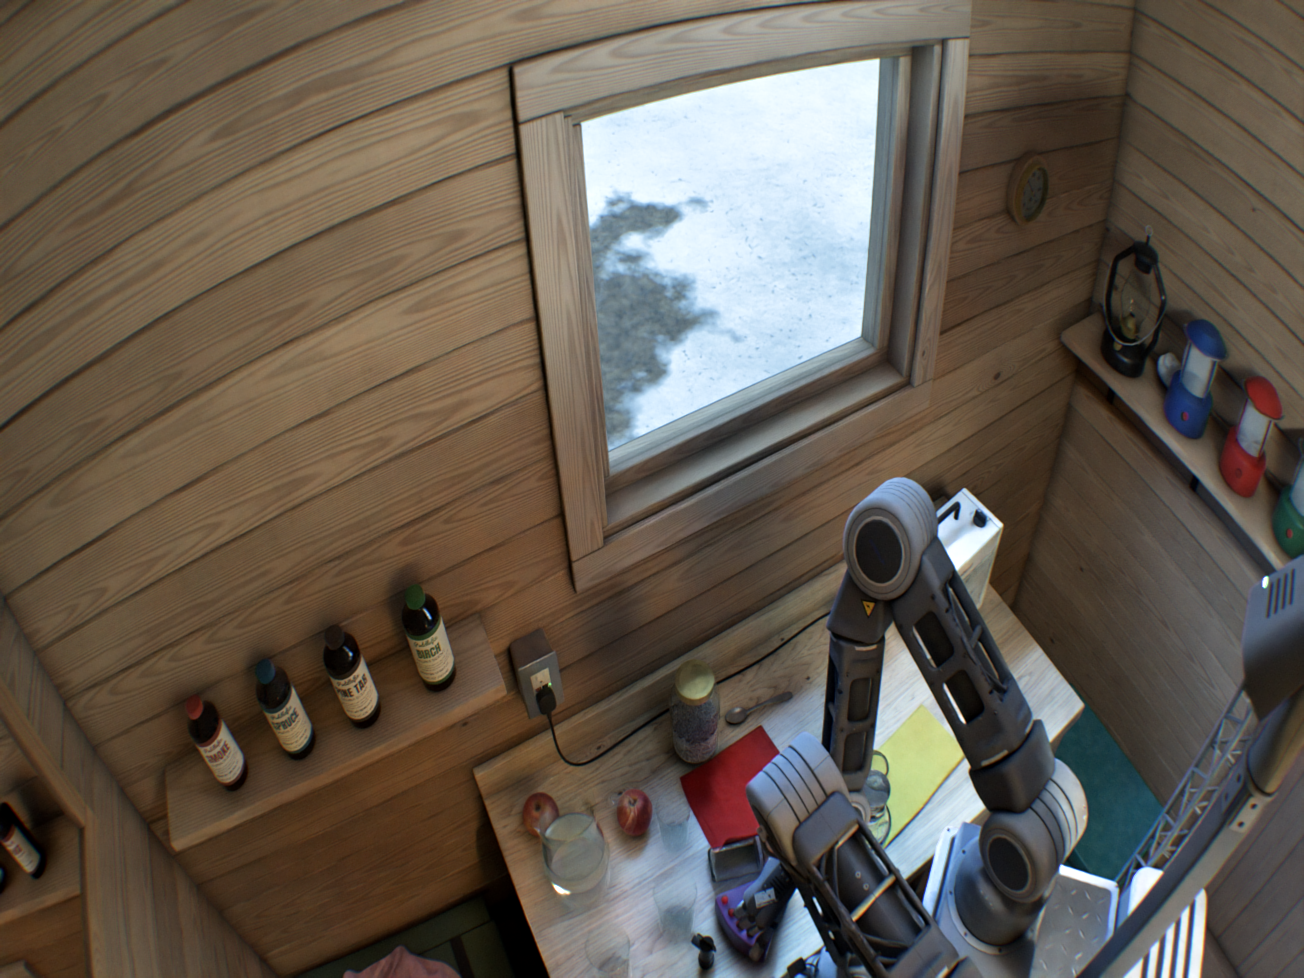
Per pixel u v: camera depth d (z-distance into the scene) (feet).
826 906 2.650
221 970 3.696
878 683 3.066
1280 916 4.691
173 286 2.394
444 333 3.145
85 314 2.204
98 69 1.826
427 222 2.867
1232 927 5.389
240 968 4.025
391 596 3.666
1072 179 4.814
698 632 5.024
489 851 5.111
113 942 2.492
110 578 2.735
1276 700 1.260
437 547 3.658
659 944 4.055
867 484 5.198
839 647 3.039
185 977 3.144
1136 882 2.852
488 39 2.619
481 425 3.462
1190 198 4.416
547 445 3.706
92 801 2.810
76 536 2.549
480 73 2.683
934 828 4.355
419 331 3.080
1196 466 4.464
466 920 5.131
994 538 4.895
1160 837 6.106
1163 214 4.726
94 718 2.964
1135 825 5.654
